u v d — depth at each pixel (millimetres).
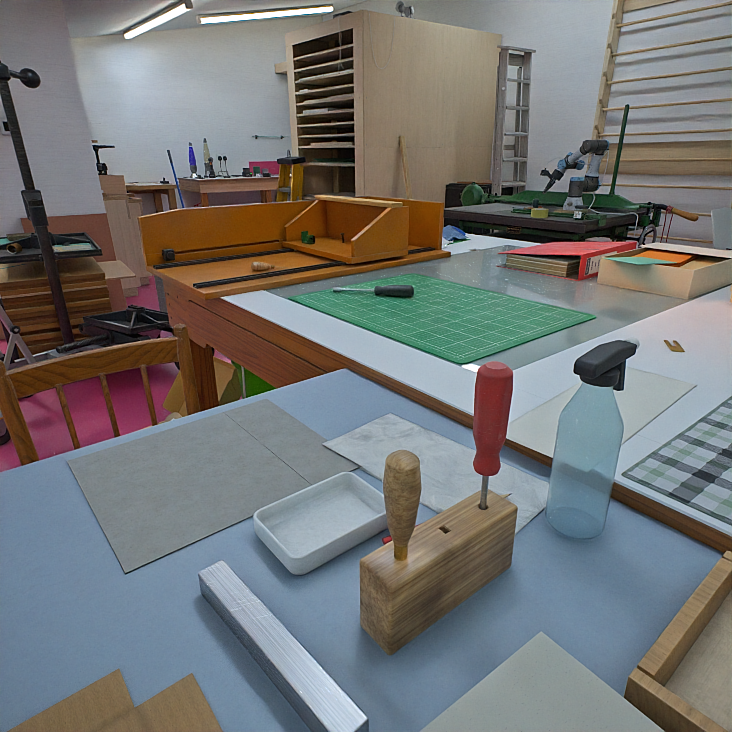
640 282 1391
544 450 661
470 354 969
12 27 3434
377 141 4928
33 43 3516
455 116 5437
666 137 4574
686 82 4376
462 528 457
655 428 714
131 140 6564
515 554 529
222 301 1374
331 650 430
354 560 522
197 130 7004
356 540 534
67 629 454
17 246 3073
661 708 362
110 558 530
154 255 1659
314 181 6026
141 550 537
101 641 442
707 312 1206
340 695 369
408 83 4957
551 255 1635
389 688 400
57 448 2362
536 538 551
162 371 3172
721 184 4350
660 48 4398
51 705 394
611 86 4819
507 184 5187
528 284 1477
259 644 407
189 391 1286
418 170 5339
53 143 3728
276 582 497
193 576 506
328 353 1027
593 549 536
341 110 4969
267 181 7083
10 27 3428
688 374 881
